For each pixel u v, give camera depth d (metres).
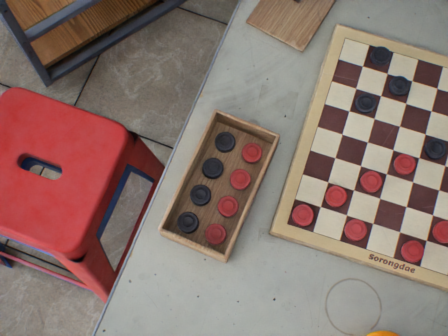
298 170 0.996
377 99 1.030
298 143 1.009
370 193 0.986
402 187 0.989
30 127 1.283
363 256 0.959
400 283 0.958
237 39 1.070
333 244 0.964
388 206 0.980
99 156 1.266
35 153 1.268
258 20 1.069
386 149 1.006
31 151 1.269
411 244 0.955
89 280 1.378
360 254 0.959
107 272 1.411
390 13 1.085
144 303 0.949
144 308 0.947
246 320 0.942
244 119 1.030
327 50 1.054
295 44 1.057
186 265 0.964
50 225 1.227
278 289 0.955
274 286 0.956
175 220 0.979
